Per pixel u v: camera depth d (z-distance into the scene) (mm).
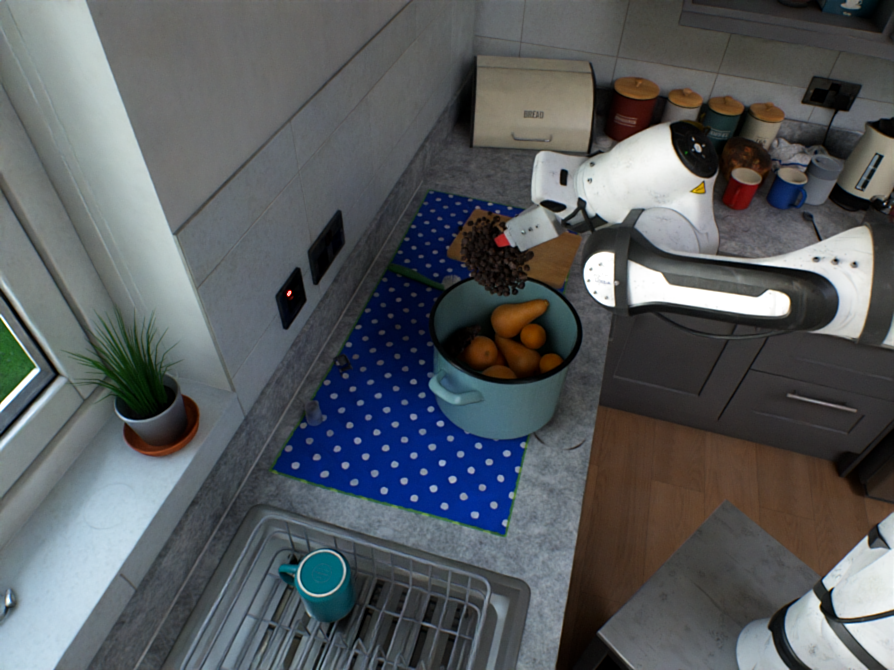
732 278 555
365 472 1093
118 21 597
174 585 917
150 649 877
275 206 983
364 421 1168
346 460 1108
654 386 2109
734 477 2159
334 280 1299
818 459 2222
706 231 666
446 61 1743
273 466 1094
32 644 721
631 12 1812
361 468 1098
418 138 1655
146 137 676
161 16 652
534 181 725
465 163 1815
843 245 528
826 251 530
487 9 1922
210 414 964
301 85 986
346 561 868
